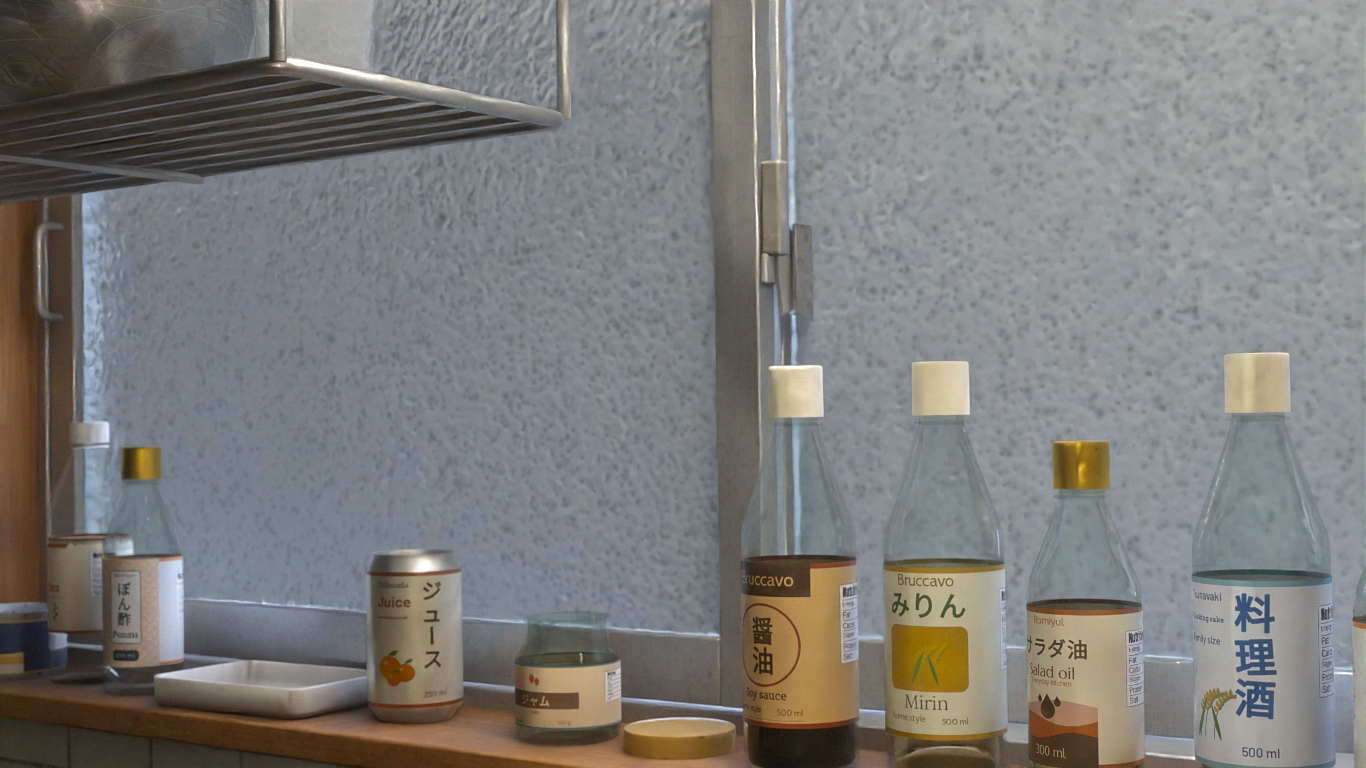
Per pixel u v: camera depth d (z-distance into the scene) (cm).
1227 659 89.0
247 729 124.6
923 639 98.7
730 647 117.6
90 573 142.6
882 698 115.3
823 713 102.7
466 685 130.7
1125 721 92.6
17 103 98.3
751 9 117.0
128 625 136.6
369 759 117.8
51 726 142.3
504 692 128.3
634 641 122.1
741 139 117.3
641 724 113.1
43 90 105.9
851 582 104.3
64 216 158.2
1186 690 103.9
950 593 98.3
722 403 118.1
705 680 118.7
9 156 110.6
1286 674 88.0
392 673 122.6
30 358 159.3
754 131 116.8
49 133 105.8
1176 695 104.2
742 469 117.1
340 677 135.1
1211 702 89.9
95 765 139.1
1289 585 88.1
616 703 115.4
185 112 98.9
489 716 125.4
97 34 104.1
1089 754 92.2
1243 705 88.5
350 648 137.6
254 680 139.7
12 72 105.4
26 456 158.7
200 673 136.2
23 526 158.3
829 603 103.0
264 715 126.1
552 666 113.3
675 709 119.7
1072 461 94.2
